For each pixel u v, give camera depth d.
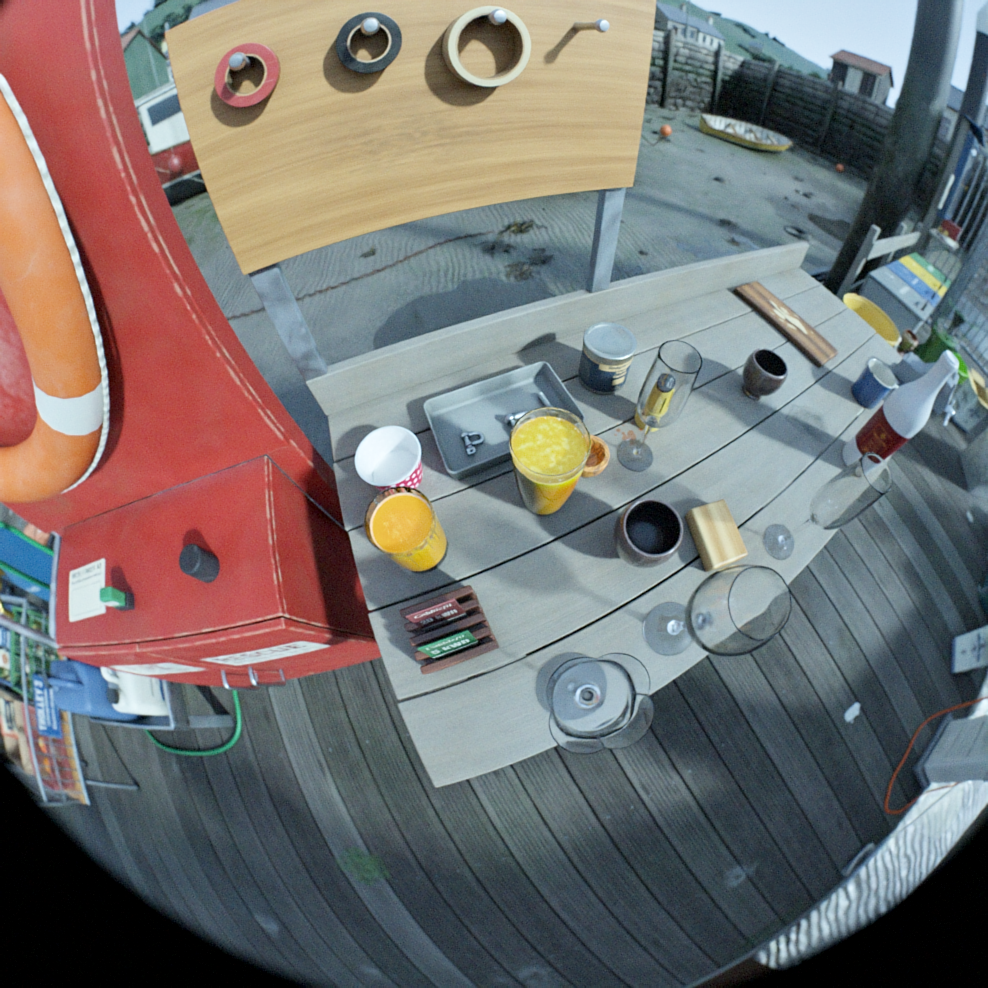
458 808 0.621
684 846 0.463
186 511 0.452
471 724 0.302
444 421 0.582
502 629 0.382
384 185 0.368
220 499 0.477
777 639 0.942
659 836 0.512
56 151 0.112
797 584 1.070
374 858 0.435
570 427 0.413
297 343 0.470
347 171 0.337
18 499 0.177
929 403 0.346
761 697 0.808
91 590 0.299
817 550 0.417
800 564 0.408
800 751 0.620
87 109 0.114
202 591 0.370
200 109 0.208
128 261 0.236
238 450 0.483
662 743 0.759
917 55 0.896
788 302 0.839
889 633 0.825
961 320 1.439
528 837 0.551
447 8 0.249
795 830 0.379
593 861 0.470
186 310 0.312
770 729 0.716
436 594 0.409
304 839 0.427
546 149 0.417
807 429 0.568
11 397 0.181
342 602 0.598
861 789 0.390
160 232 0.257
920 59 0.893
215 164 0.255
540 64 0.331
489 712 0.313
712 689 0.864
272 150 0.280
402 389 0.627
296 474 0.610
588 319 0.713
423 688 0.328
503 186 0.433
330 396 0.562
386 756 0.726
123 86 0.146
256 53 0.191
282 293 0.410
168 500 0.459
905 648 0.750
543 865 0.468
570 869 0.451
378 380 0.587
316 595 0.507
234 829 0.352
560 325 0.690
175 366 0.343
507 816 0.608
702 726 0.781
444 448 0.547
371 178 0.355
